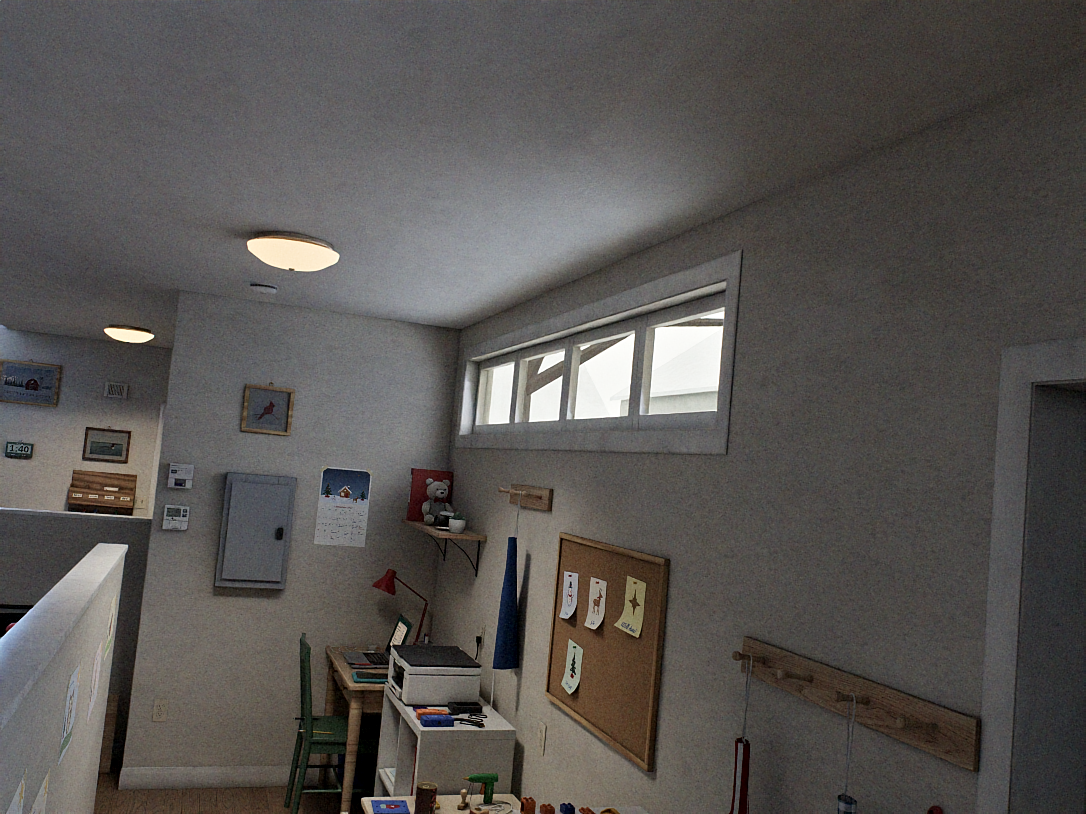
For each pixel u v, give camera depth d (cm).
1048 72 168.3
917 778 179.8
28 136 260.5
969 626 172.0
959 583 175.4
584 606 334.9
